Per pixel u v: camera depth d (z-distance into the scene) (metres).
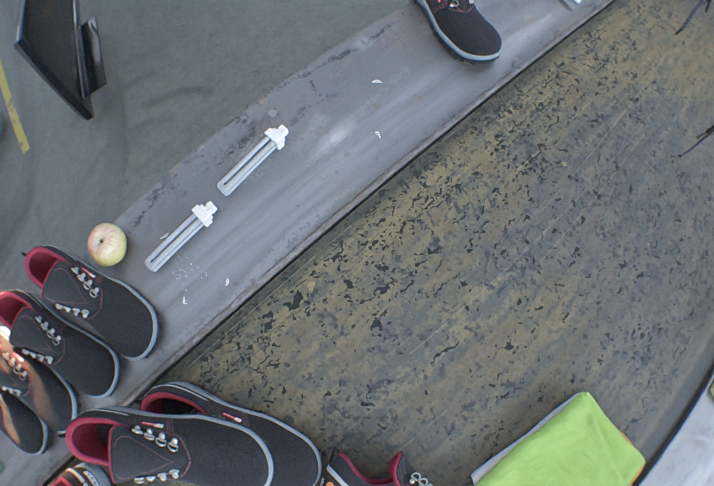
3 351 0.597
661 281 0.751
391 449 0.684
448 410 0.699
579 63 0.866
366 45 0.858
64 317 0.723
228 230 0.765
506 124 0.819
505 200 0.783
